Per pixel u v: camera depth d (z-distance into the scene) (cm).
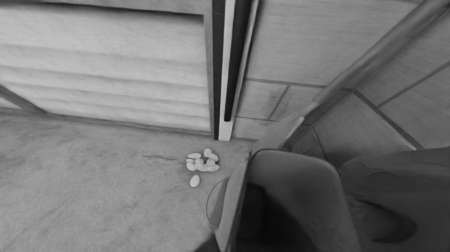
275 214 44.5
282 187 44.7
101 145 73.2
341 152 43.3
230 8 27.1
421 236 13.6
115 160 67.1
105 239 45.4
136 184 59.2
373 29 30.0
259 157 32.7
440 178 15.1
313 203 28.0
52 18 35.8
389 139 31.0
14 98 69.6
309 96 48.4
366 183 19.4
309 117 58.2
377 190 18.1
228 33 31.0
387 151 30.9
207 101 56.7
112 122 80.0
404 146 28.1
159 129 79.2
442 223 13.2
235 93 46.7
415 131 26.9
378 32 30.4
